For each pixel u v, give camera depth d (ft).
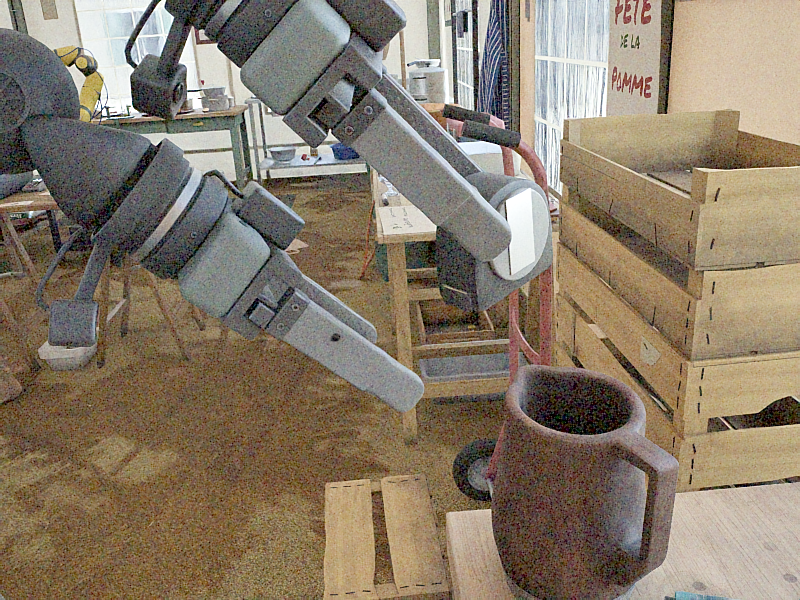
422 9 22.166
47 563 6.322
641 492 1.776
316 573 6.037
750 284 2.458
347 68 1.010
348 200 19.835
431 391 7.799
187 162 1.267
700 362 2.534
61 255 1.223
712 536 2.119
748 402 2.611
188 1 1.039
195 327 11.504
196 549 6.406
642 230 2.842
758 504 2.244
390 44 22.501
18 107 1.074
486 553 2.109
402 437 8.015
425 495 4.079
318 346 1.277
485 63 11.436
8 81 1.058
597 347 3.507
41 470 7.763
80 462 7.877
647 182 2.754
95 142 1.127
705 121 3.883
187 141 23.235
